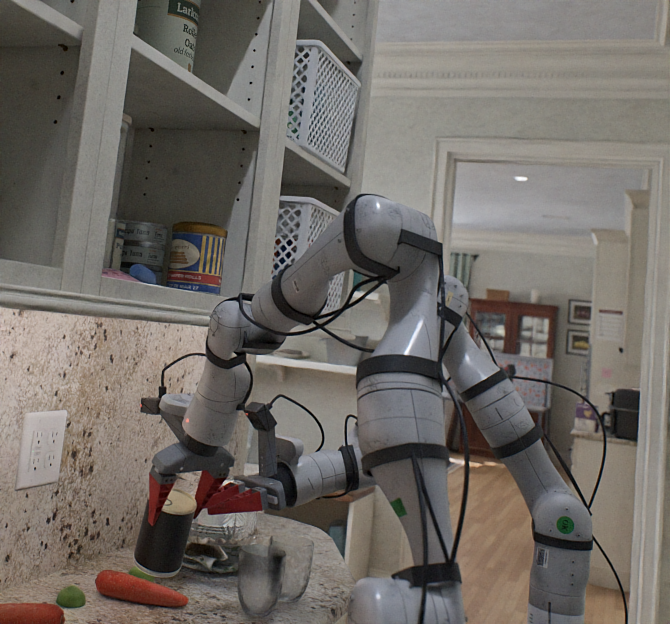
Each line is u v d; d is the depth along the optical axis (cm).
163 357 199.4
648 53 480.2
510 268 1291.7
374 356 99.9
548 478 164.9
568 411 1232.7
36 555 159.3
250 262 167.8
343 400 521.5
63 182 113.1
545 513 157.8
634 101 489.1
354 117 232.3
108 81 118.5
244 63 178.0
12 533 152.7
